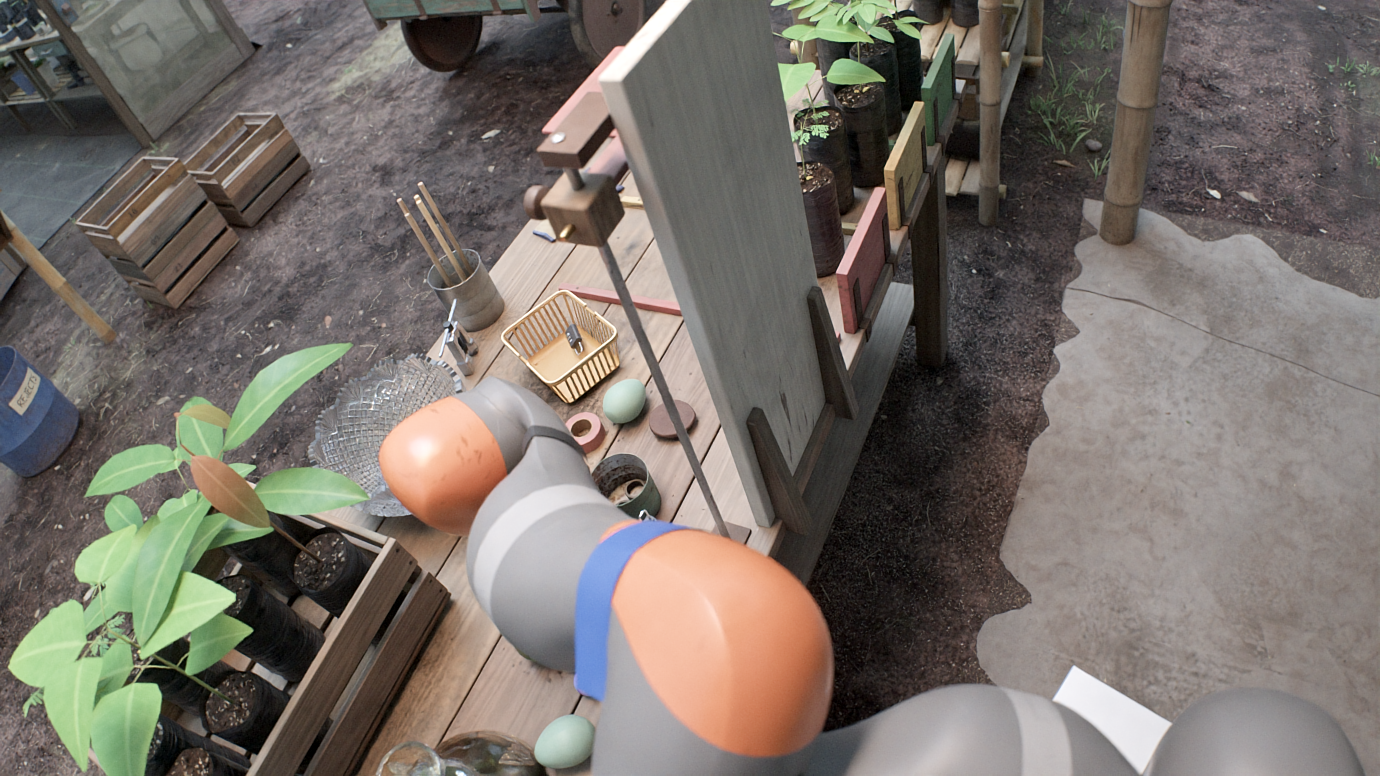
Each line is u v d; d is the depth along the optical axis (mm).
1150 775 557
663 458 1213
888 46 1451
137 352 3205
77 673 652
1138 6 1737
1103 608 1677
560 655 582
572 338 1369
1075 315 2181
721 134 749
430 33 3811
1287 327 1981
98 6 4329
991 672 1660
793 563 1714
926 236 1847
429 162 3519
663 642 460
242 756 1009
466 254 1472
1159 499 1795
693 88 687
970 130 2611
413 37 3714
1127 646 1612
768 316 939
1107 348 2089
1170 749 542
